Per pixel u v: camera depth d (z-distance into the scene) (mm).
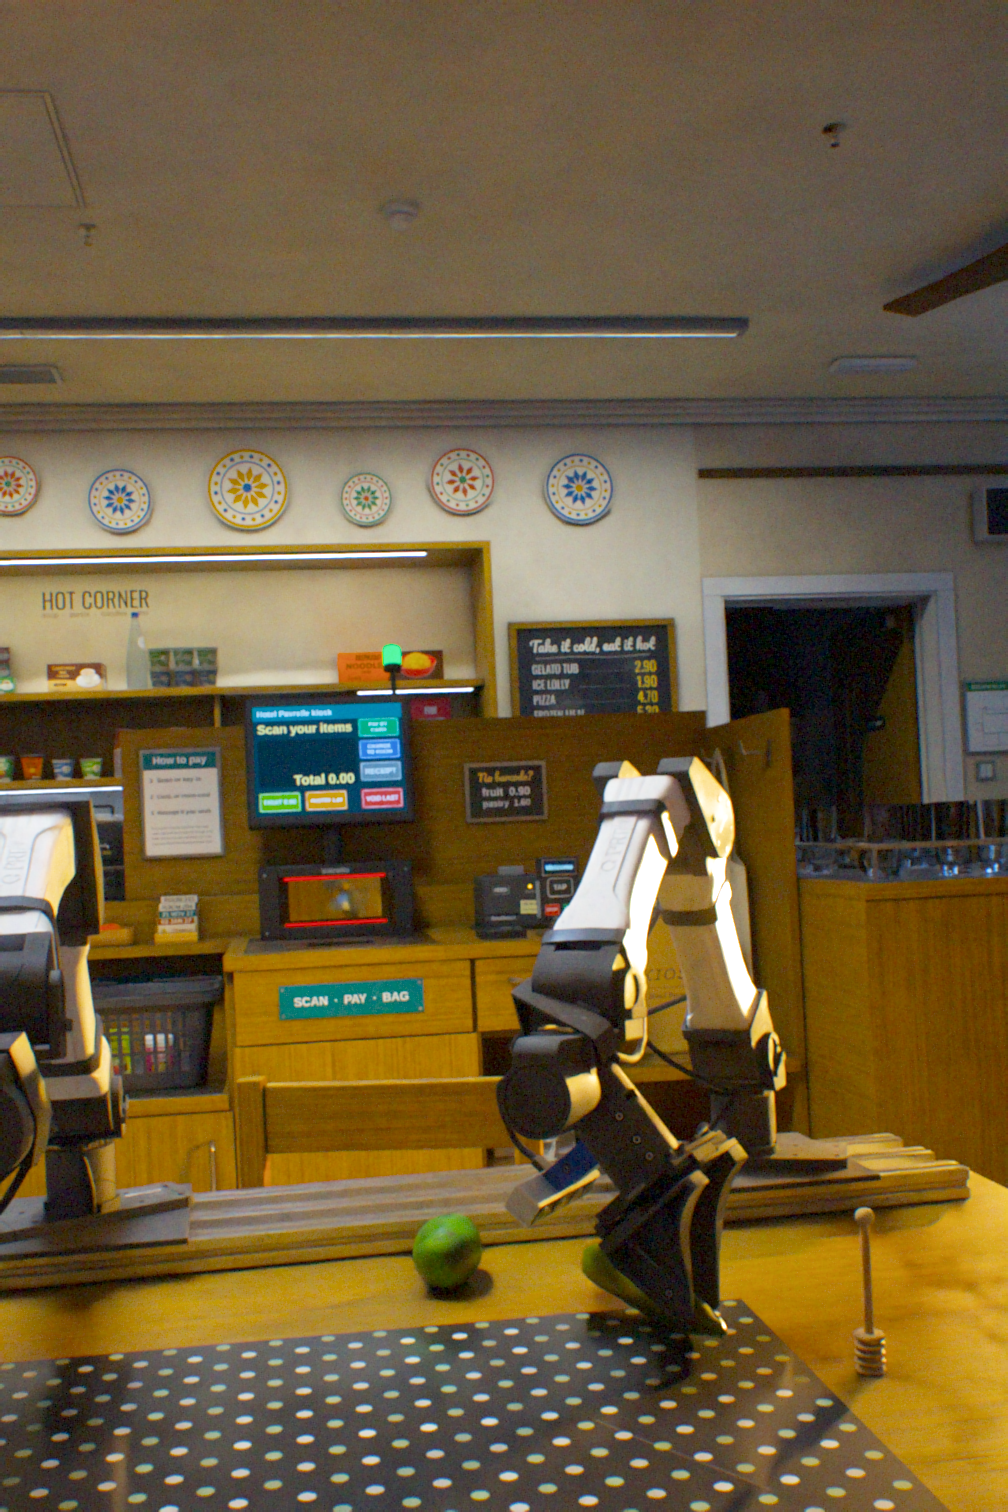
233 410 5854
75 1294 1212
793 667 8392
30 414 5755
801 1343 1026
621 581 6080
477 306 4871
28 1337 1111
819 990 2993
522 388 5807
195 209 4026
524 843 3625
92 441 5826
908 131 3751
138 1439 910
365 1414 933
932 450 6264
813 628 8053
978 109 3649
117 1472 863
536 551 6039
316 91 3416
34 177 3780
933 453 6264
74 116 3483
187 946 3349
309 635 5901
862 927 2754
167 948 3343
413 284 4650
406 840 3589
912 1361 984
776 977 3184
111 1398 979
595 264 4551
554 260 4504
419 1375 996
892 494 6237
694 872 1279
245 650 5867
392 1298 1165
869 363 5602
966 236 4459
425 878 3593
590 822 3647
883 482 6233
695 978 1349
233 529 5887
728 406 6109
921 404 6215
